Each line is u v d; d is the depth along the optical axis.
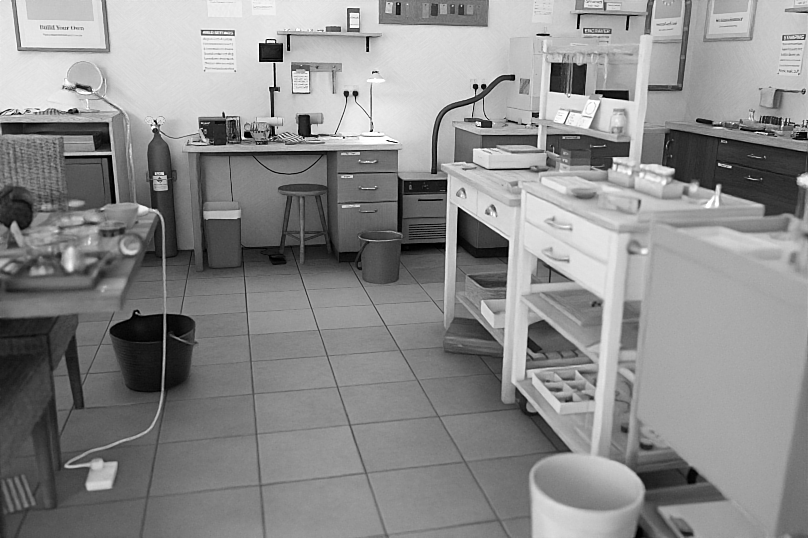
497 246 4.903
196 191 4.416
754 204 2.061
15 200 2.276
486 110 5.280
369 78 4.769
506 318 2.805
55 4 4.473
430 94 5.157
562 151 3.067
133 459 2.439
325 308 3.925
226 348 3.371
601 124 2.965
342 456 2.478
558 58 3.204
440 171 5.323
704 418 1.651
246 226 5.108
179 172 4.911
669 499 2.044
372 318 3.787
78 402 2.770
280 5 4.779
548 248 2.356
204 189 4.977
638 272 2.010
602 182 2.602
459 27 5.080
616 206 2.121
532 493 1.778
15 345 2.214
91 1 4.513
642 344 1.885
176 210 4.972
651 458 2.192
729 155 4.286
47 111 4.384
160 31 4.658
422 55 5.073
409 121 5.174
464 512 2.183
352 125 5.090
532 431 2.664
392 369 3.173
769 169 3.972
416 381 3.060
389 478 2.353
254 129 4.509
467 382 3.058
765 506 1.469
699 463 1.677
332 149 4.505
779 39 4.651
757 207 2.030
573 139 4.824
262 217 5.117
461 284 4.379
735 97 5.083
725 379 1.572
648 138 5.631
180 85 4.769
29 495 2.231
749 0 4.879
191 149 4.317
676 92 5.582
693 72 5.527
